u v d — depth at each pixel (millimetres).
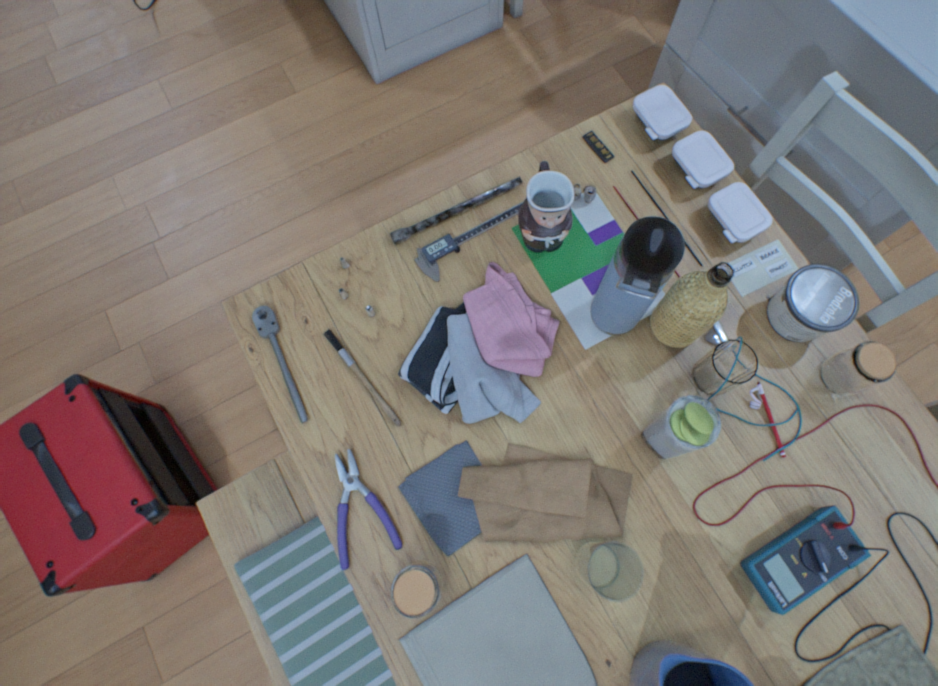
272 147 1924
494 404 878
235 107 1971
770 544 825
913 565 837
